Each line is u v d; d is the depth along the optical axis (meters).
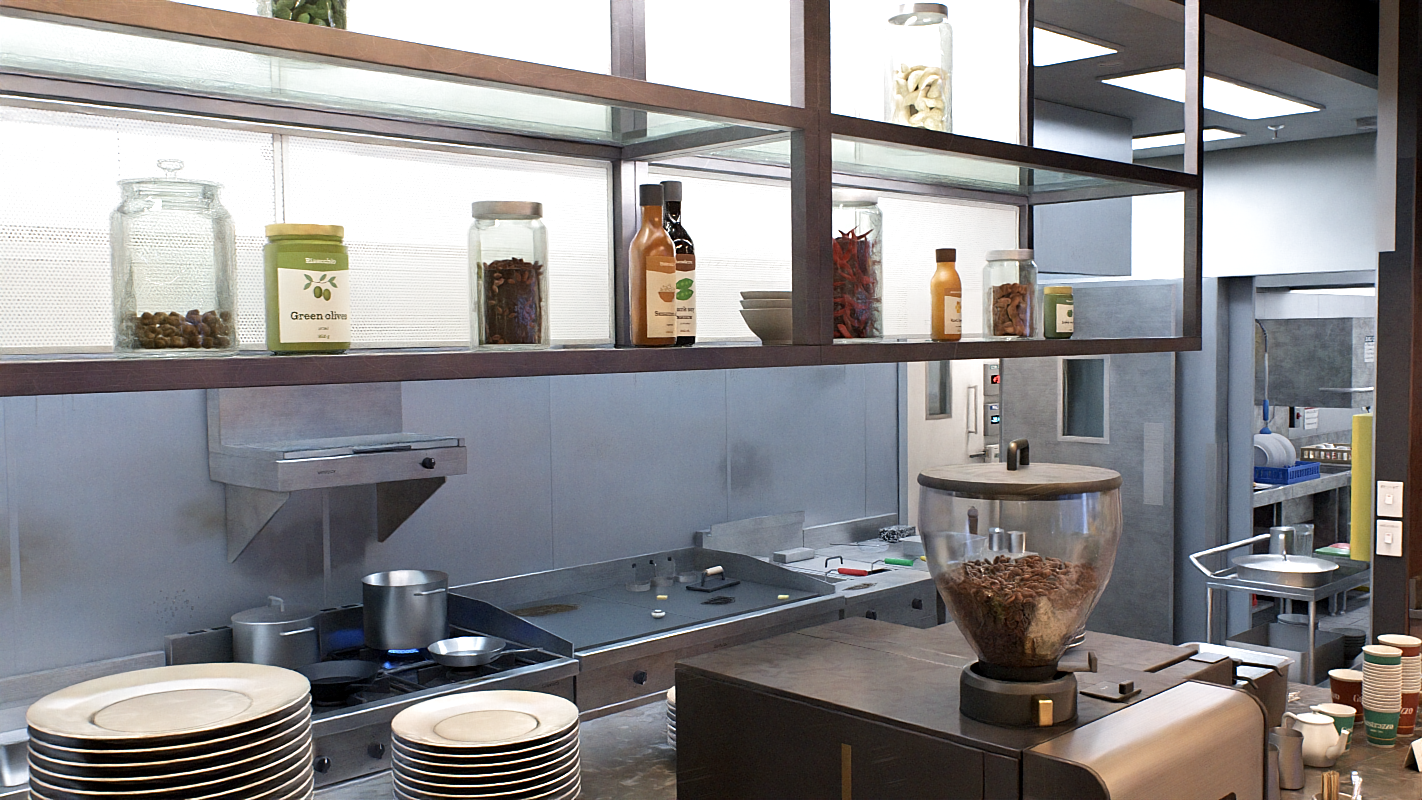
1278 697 2.995
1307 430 9.540
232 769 1.296
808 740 1.358
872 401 5.974
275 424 3.854
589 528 4.827
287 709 1.344
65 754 1.254
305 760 1.367
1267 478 7.883
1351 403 8.164
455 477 4.411
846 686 1.391
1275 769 2.516
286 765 1.320
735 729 1.437
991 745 1.192
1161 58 4.024
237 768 1.299
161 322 1.348
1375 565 4.309
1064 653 1.720
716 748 1.461
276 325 1.583
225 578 3.861
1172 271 6.291
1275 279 8.327
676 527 5.137
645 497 5.017
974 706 1.264
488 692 1.707
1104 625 6.478
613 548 4.912
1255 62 4.103
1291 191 5.864
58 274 1.541
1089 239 4.971
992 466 1.291
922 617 5.005
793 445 5.604
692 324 1.948
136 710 1.324
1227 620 6.315
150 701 1.357
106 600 3.624
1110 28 3.616
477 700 1.685
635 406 4.966
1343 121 5.302
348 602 4.145
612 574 4.895
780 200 2.416
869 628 1.663
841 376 5.814
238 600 3.891
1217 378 6.163
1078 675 1.423
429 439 3.857
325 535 4.079
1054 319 2.578
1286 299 9.200
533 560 4.652
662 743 1.851
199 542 3.802
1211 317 6.161
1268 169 5.933
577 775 1.585
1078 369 6.685
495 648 3.849
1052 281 6.769
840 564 5.282
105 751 1.193
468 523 4.454
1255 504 7.247
